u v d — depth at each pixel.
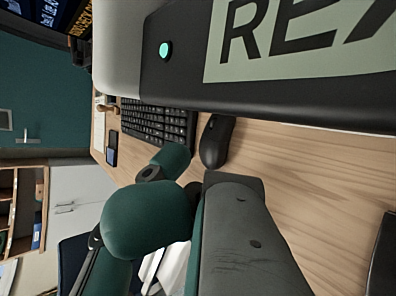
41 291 2.705
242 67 0.060
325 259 0.240
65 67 2.121
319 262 0.245
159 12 0.101
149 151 0.612
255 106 0.057
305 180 0.255
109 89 0.117
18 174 2.243
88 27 0.547
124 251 0.066
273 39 0.052
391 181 0.199
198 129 0.423
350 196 0.220
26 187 2.339
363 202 0.213
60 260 0.933
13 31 1.949
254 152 0.313
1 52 1.897
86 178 2.326
